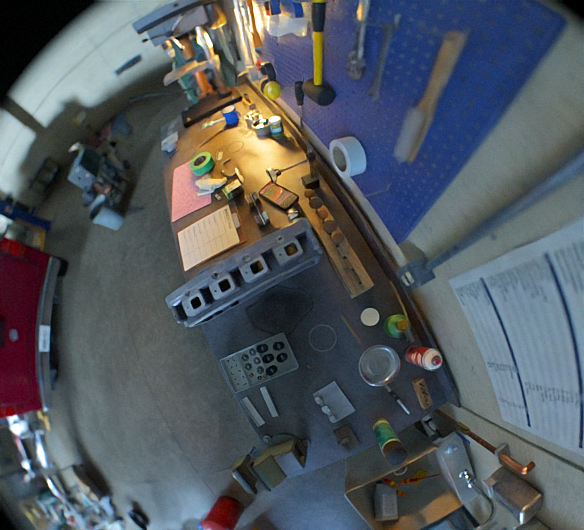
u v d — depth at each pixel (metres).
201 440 1.561
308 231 0.610
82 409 1.537
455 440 0.765
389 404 0.752
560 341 0.216
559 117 0.077
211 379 1.630
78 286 1.734
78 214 1.884
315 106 0.514
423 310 0.711
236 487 1.505
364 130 0.408
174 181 0.864
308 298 0.796
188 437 1.561
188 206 0.842
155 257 1.756
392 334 0.707
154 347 1.656
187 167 0.873
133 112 2.193
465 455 0.753
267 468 0.580
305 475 1.534
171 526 1.368
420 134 0.258
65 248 1.816
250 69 0.703
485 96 0.131
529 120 0.115
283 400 0.754
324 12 0.147
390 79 0.230
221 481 1.510
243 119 0.916
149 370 1.630
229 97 0.909
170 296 0.583
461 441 0.763
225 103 0.903
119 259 1.762
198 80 0.757
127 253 1.768
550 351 0.243
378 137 0.383
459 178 0.291
